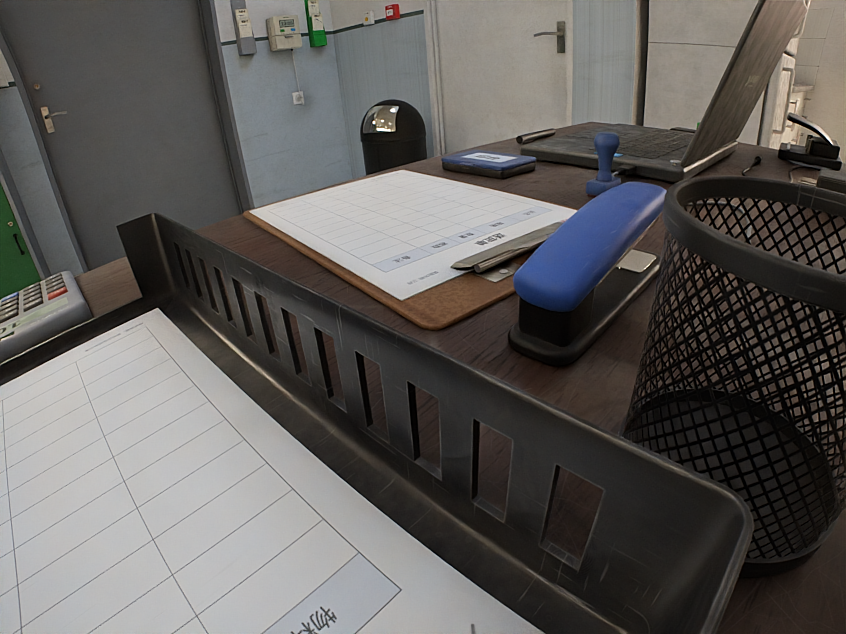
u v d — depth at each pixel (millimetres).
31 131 1830
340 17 2741
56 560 120
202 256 222
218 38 2355
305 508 142
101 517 137
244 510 141
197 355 226
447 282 283
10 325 255
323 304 143
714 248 84
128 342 244
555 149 560
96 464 160
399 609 111
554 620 106
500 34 2067
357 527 135
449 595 113
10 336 238
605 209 225
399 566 122
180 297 293
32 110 1899
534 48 1977
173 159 2620
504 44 2080
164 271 292
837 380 73
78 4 1875
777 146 1628
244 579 119
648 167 477
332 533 133
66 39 1902
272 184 2993
